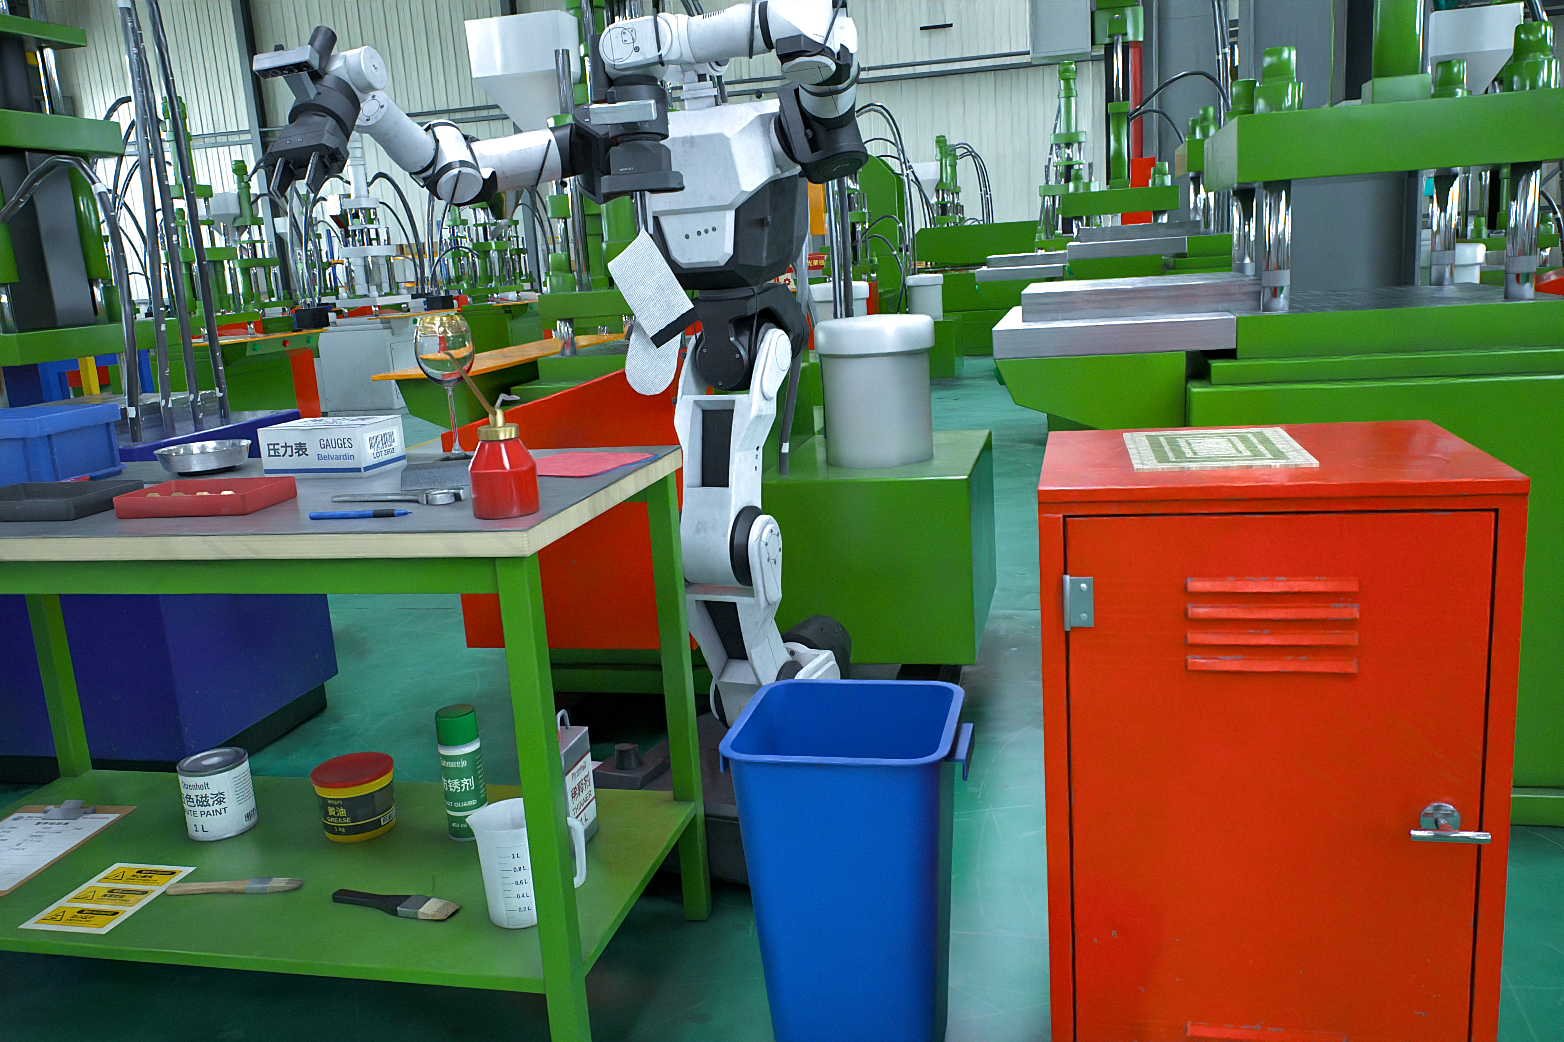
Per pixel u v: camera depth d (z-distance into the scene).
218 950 1.761
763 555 2.202
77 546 1.639
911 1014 1.652
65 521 1.739
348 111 1.870
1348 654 1.284
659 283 1.899
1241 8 3.601
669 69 2.134
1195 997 1.402
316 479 1.956
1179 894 1.380
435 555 1.522
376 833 2.081
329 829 2.072
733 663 2.390
